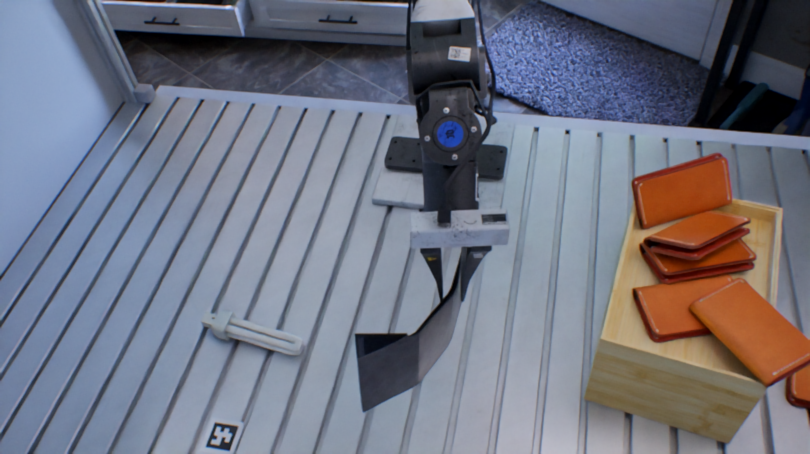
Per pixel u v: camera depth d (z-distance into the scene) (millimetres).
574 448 841
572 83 2624
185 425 908
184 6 2839
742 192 1074
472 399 894
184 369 963
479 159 1138
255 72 2862
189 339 993
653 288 808
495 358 929
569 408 874
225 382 943
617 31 2804
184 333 1001
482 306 983
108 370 973
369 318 988
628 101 2521
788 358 711
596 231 1058
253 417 906
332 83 2768
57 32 1166
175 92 1373
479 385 906
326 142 1234
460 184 695
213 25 2888
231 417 909
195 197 1176
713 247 796
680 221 889
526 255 1034
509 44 2787
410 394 907
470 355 935
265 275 1070
